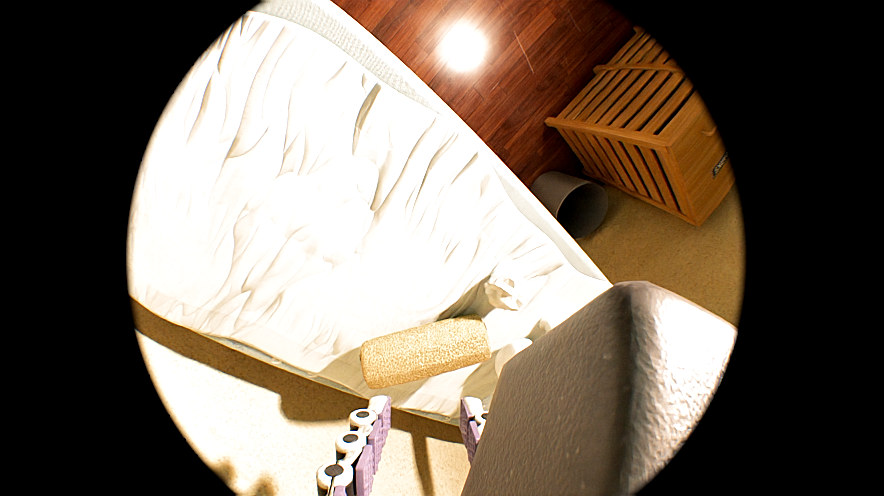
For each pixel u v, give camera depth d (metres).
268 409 0.382
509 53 0.928
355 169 0.232
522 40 0.910
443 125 0.224
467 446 0.151
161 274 0.244
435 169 0.243
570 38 0.923
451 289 0.318
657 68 0.700
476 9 0.838
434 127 0.224
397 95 0.207
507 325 0.367
